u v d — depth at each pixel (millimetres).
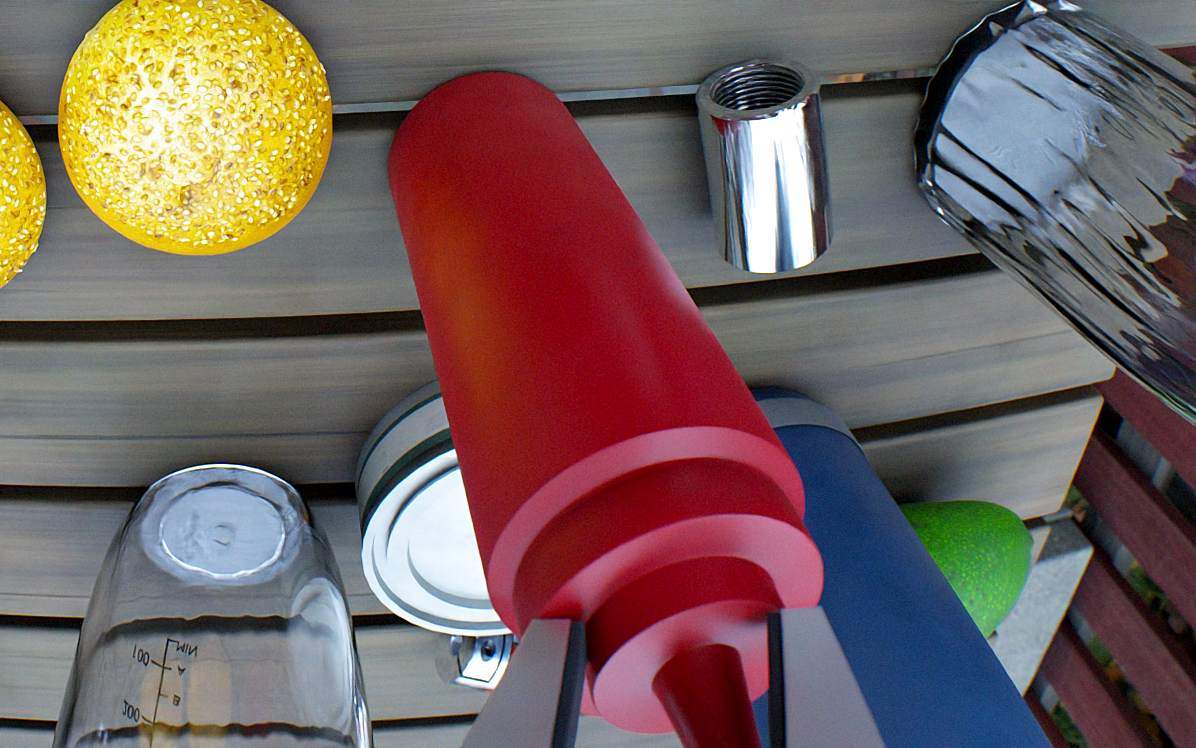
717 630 127
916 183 294
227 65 262
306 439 334
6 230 284
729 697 120
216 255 314
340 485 349
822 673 110
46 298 322
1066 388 317
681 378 158
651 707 133
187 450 338
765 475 145
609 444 148
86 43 278
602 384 161
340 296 316
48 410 336
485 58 290
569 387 164
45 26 295
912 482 331
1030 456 326
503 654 330
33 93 302
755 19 282
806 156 257
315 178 281
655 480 141
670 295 185
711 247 304
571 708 122
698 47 286
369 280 314
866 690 202
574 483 148
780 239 265
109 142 267
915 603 219
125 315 322
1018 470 329
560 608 138
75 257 317
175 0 271
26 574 361
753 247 270
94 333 332
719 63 287
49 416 337
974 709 185
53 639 372
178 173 266
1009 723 180
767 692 223
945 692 191
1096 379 315
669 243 305
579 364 167
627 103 302
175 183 268
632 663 130
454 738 382
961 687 192
